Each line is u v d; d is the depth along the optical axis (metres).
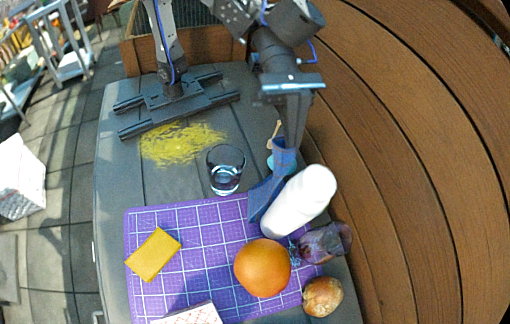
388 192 0.351
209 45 0.788
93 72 1.862
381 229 0.375
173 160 0.556
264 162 0.557
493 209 0.079
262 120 0.638
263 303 0.366
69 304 0.773
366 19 0.286
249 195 0.475
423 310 0.190
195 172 0.538
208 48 0.800
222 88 0.725
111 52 2.083
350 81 0.407
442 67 0.159
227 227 0.460
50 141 1.371
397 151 0.314
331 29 0.403
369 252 0.416
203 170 0.541
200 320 0.263
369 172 0.413
